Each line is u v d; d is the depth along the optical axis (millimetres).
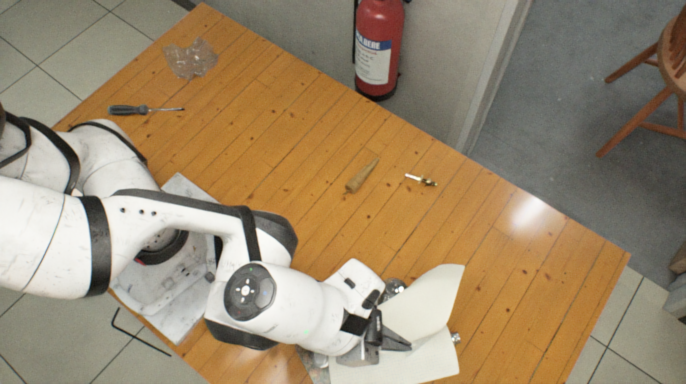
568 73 2342
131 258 567
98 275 527
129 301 1085
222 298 610
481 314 1088
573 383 1713
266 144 1299
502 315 1086
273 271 579
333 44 1953
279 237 679
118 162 813
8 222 475
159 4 2590
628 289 1862
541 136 2181
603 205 2024
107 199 567
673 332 1787
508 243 1163
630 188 2058
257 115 1342
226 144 1300
